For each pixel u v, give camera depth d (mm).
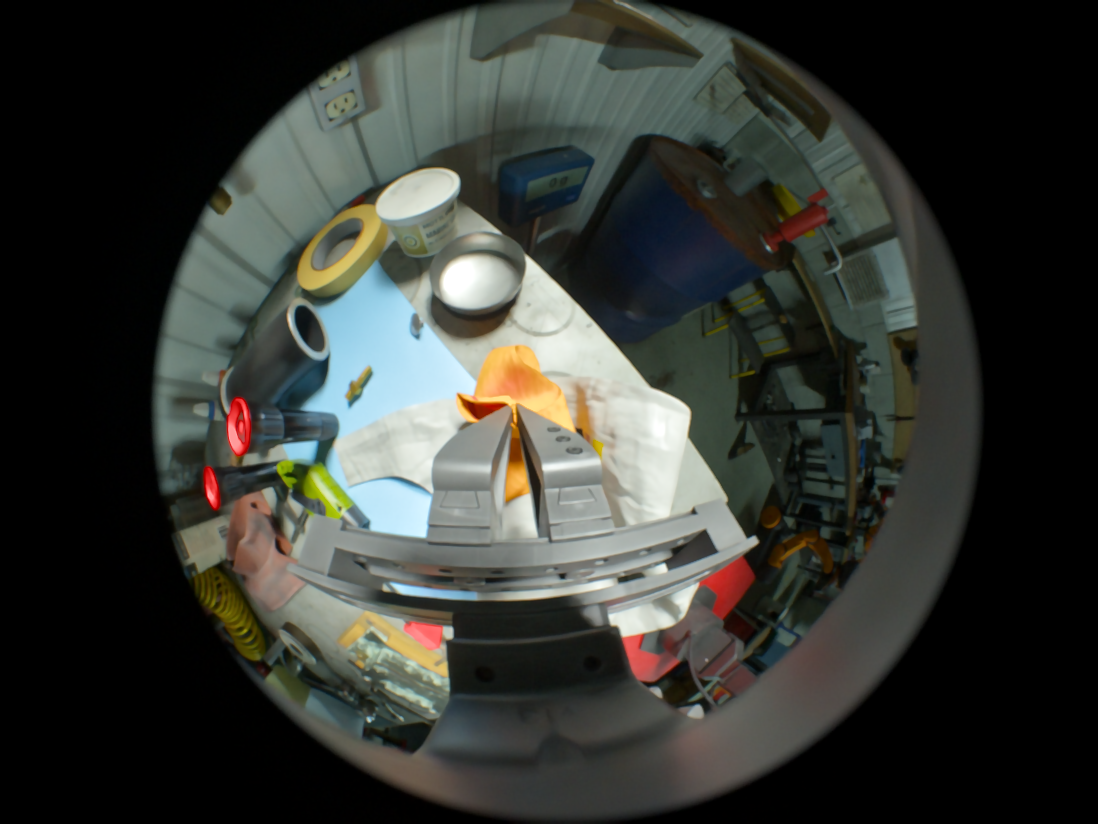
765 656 1113
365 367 165
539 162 285
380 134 88
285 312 90
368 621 135
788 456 1519
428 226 151
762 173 308
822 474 1561
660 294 733
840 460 789
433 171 128
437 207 133
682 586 59
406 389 186
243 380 69
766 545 1387
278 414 81
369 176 140
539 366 220
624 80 142
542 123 237
